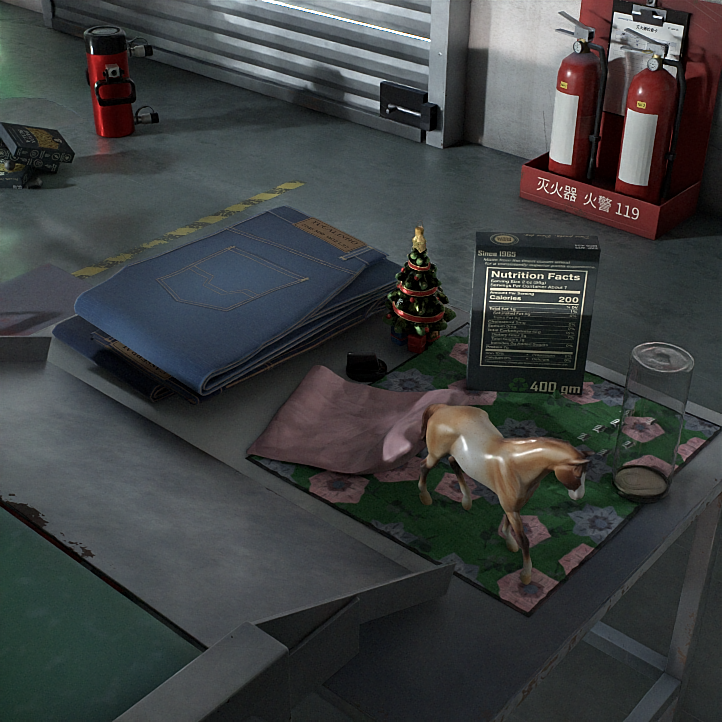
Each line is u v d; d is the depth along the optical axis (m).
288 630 0.842
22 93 4.046
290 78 3.975
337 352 1.408
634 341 2.608
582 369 1.309
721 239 3.071
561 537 1.113
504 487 1.024
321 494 1.167
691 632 1.404
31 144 3.337
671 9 3.017
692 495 1.172
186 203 3.245
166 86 4.124
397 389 1.336
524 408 1.304
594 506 1.154
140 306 1.374
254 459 1.217
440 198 3.289
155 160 3.519
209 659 0.753
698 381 2.465
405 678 0.959
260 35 3.980
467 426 1.058
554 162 3.229
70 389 1.282
